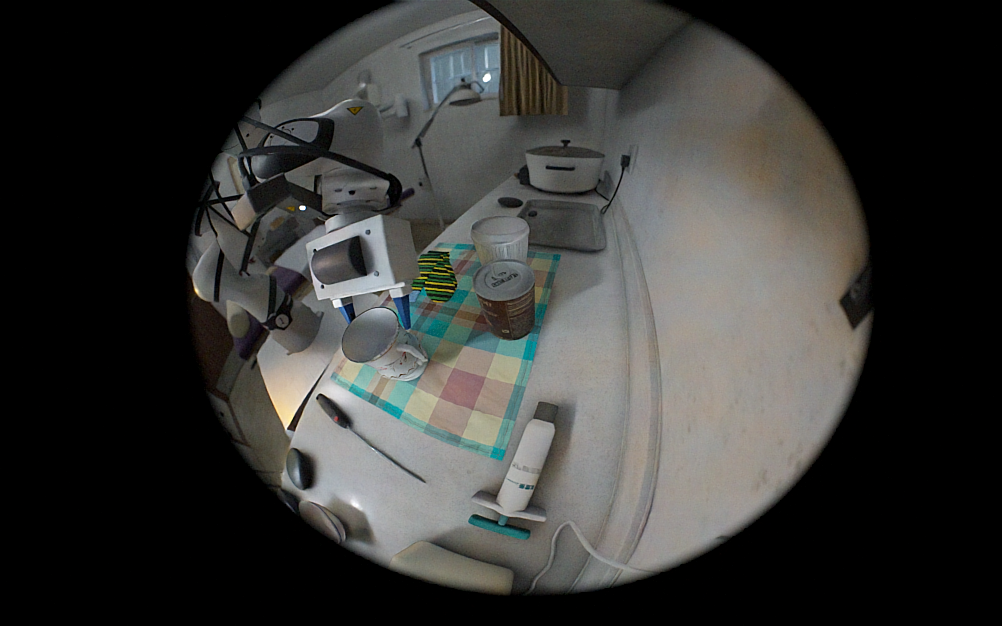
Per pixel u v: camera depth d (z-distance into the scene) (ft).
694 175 0.560
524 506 0.396
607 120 3.279
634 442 0.539
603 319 1.064
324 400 0.627
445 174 5.989
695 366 0.461
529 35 0.527
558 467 0.559
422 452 0.580
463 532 0.322
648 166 1.073
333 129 0.378
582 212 2.027
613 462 0.552
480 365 0.888
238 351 1.074
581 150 2.092
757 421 0.180
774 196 0.221
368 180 0.431
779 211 0.216
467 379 0.836
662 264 0.837
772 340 0.223
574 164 2.036
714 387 0.352
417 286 1.257
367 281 0.569
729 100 0.237
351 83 2.921
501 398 0.775
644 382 0.657
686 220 0.642
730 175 0.362
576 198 2.375
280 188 0.233
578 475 0.528
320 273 0.490
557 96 3.226
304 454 0.391
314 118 0.287
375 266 0.561
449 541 0.272
